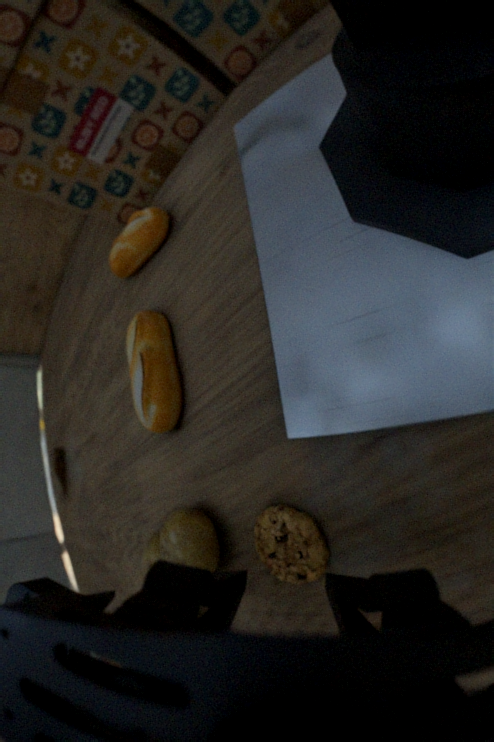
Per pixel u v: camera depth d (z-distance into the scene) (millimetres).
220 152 304
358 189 161
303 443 211
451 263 132
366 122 114
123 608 55
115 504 470
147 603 60
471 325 126
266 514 215
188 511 261
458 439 140
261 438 239
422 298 144
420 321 145
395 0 51
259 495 238
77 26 142
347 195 166
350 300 175
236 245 271
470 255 122
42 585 96
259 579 233
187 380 313
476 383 124
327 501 195
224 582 93
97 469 538
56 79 186
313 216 194
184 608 61
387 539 162
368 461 177
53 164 282
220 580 90
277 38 234
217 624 88
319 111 189
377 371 162
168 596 67
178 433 322
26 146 238
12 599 82
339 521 187
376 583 71
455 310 132
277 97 223
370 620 159
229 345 270
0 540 777
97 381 537
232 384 265
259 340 245
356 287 172
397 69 73
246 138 250
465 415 128
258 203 233
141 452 388
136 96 256
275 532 204
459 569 128
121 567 473
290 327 205
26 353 1241
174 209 365
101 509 533
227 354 271
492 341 119
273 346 215
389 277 158
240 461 254
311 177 196
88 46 170
